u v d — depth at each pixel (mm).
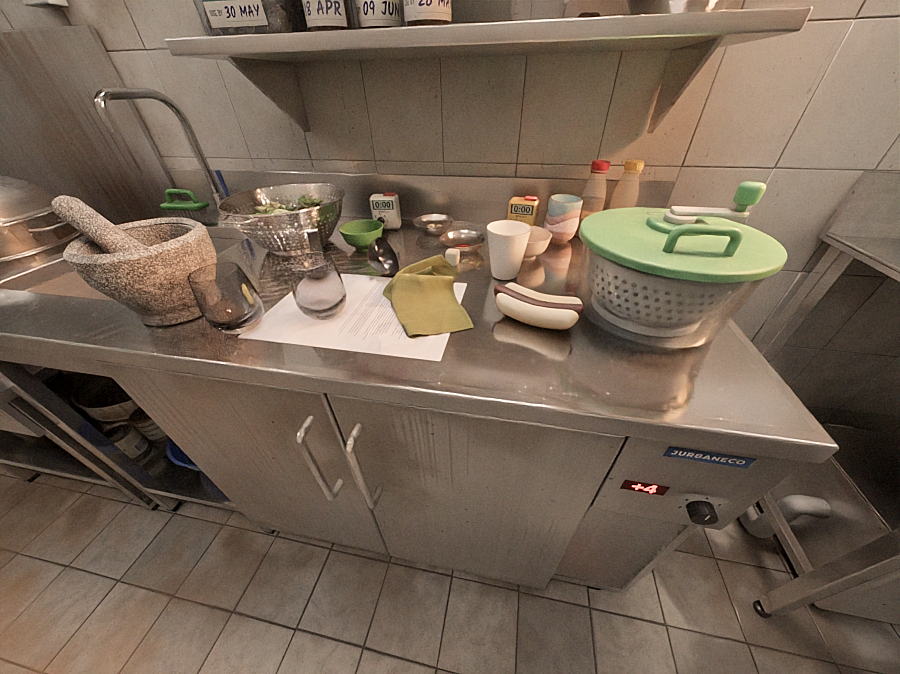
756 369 442
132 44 847
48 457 1108
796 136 713
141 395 588
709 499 465
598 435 418
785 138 719
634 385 422
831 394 1096
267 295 622
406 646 852
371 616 903
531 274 675
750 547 1021
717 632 865
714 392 411
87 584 970
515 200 796
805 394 1115
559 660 828
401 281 576
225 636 874
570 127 780
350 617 902
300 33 554
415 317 547
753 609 901
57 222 905
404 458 548
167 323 541
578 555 748
